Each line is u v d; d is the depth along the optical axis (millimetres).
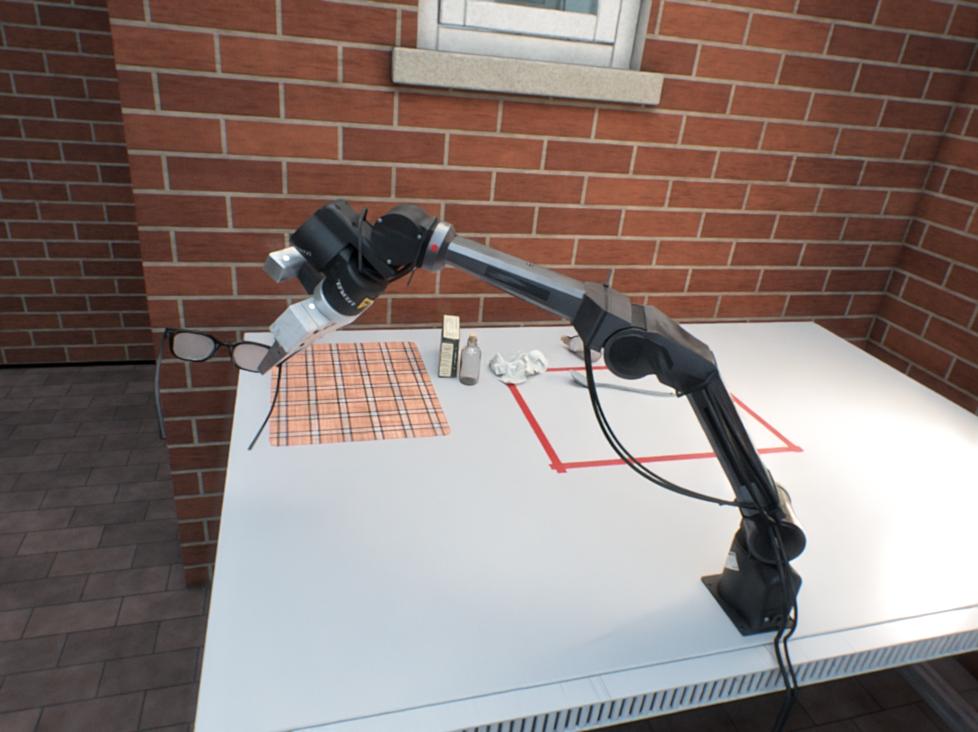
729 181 1661
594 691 701
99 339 2779
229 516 886
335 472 995
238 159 1335
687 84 1519
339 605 768
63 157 2455
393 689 677
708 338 1623
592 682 711
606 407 1258
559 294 695
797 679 779
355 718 649
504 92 1417
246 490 937
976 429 1324
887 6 1567
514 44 1423
